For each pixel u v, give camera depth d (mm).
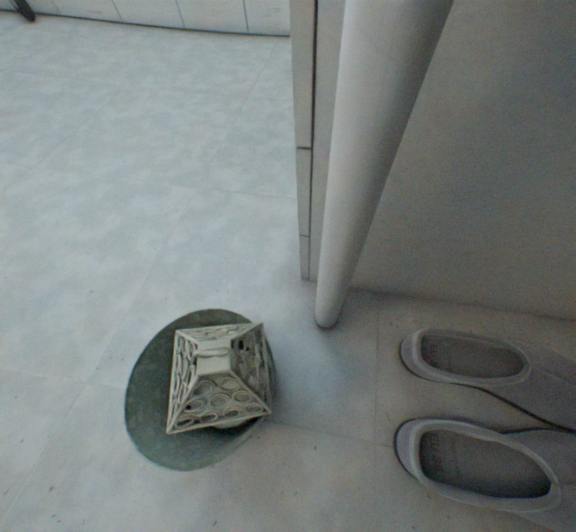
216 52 1008
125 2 1085
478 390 368
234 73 915
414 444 291
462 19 142
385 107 108
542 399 316
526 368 311
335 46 159
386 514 303
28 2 1161
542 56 150
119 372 390
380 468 324
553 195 224
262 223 542
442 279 376
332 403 363
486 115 178
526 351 322
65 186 614
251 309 441
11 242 527
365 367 387
